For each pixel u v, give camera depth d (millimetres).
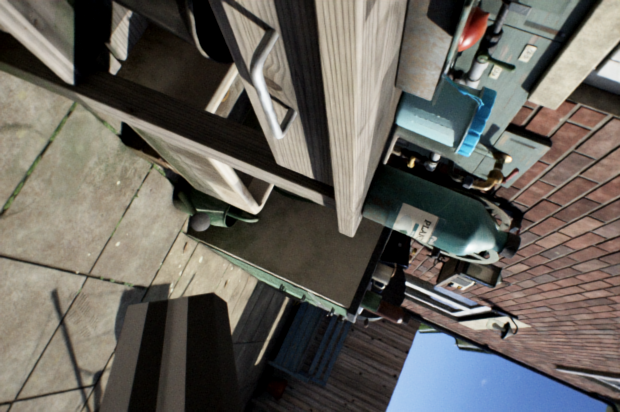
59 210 1195
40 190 1105
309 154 535
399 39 352
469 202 608
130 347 55
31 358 1324
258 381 5793
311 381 6170
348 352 6254
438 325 6139
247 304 3589
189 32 583
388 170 629
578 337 3147
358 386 6109
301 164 585
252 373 5113
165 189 1677
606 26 718
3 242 1060
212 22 745
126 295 1713
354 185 459
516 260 2156
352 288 1886
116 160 1339
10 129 959
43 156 1072
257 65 315
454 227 596
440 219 598
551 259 1945
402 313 2031
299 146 525
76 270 1366
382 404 6019
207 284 2523
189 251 2111
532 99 964
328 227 1972
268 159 665
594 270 1838
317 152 517
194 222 1399
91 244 1384
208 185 1237
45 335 1344
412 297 5302
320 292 1888
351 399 6065
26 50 753
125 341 56
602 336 2810
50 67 679
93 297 1507
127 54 805
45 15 622
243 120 1448
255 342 4540
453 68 953
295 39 319
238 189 1138
